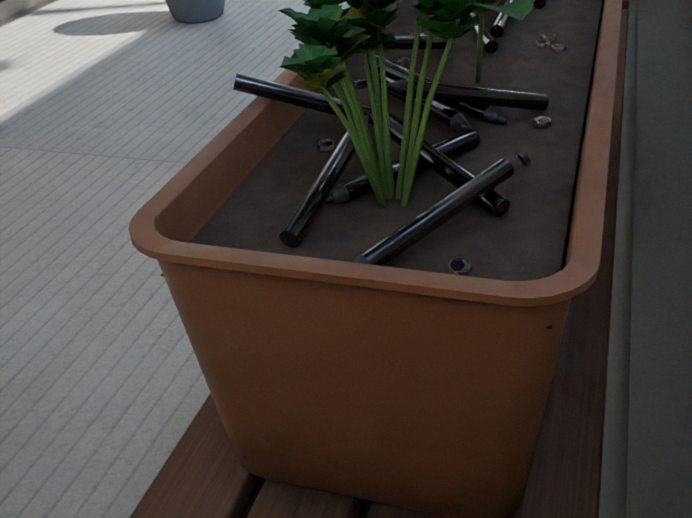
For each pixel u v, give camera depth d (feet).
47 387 2.859
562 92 1.834
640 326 2.929
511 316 1.093
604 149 1.383
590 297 1.980
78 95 5.385
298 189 1.514
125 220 3.867
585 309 1.941
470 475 1.337
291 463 1.474
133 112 5.055
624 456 2.411
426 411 1.268
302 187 1.518
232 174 1.527
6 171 4.434
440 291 1.067
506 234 1.331
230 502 1.509
